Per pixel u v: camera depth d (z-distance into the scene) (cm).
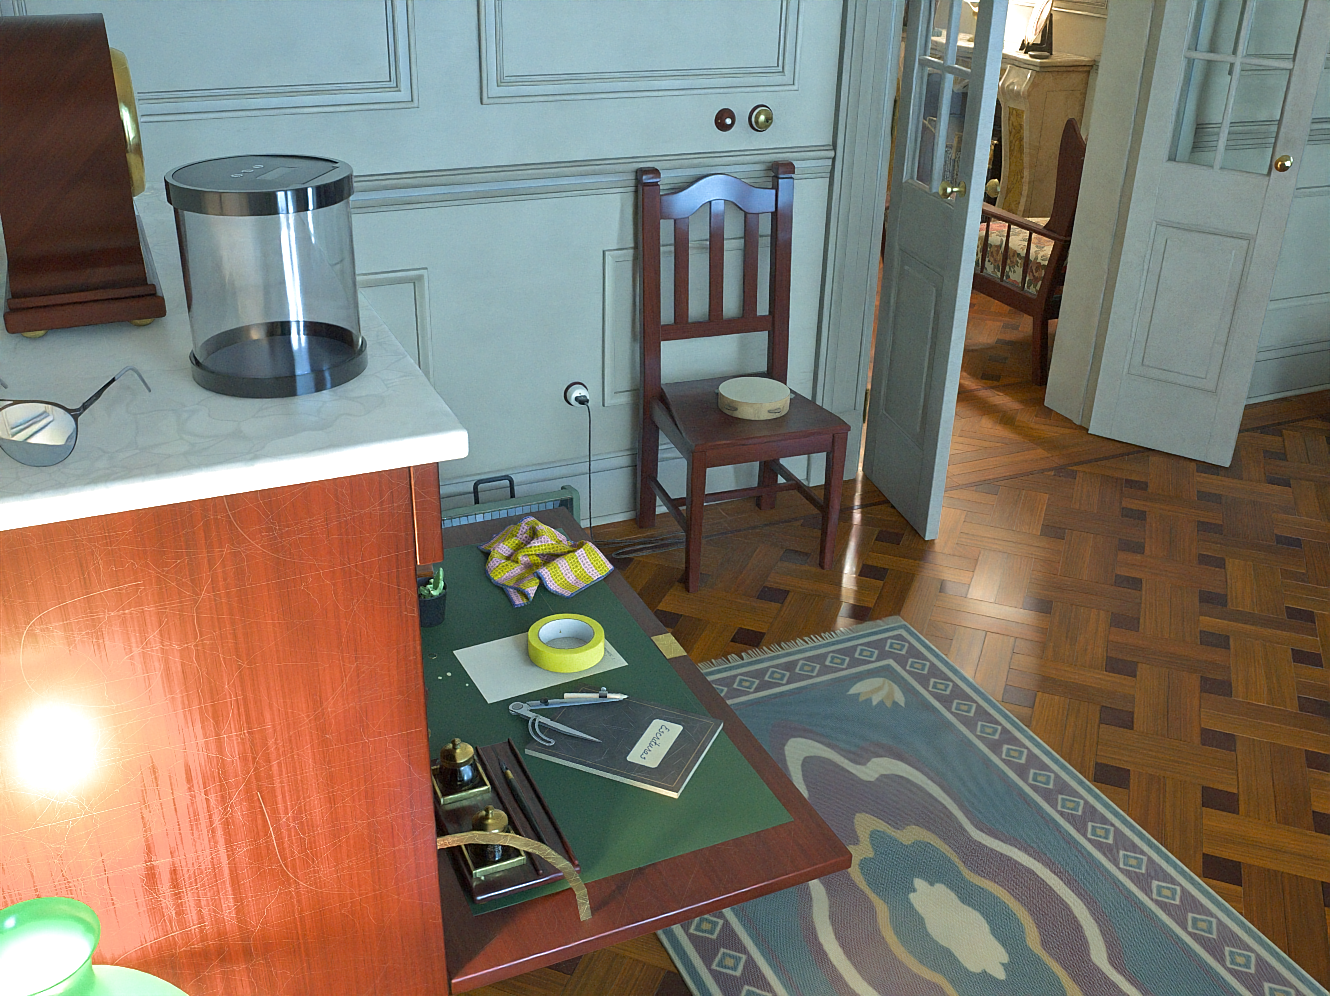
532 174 323.4
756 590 344.9
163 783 102.4
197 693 100.4
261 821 108.0
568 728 161.3
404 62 300.3
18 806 97.8
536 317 343.8
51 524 89.8
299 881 112.4
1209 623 335.3
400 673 107.7
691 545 335.1
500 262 332.7
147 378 106.7
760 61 340.0
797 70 343.9
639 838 145.5
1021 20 636.9
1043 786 271.6
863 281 382.8
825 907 237.9
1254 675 313.3
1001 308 580.6
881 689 303.0
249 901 111.0
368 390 105.5
